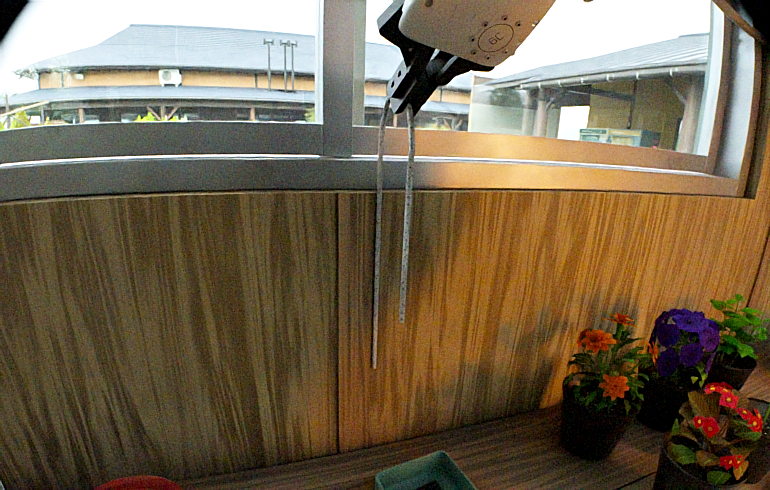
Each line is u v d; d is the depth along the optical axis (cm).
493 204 47.1
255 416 46.5
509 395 59.3
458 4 23.7
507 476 48.8
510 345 55.8
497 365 56.3
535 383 60.3
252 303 41.8
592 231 53.7
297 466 49.3
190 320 40.2
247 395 45.2
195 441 45.1
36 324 35.2
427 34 25.9
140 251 36.5
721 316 73.5
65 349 36.9
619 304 60.7
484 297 51.4
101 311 37.0
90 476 42.2
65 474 41.0
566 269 54.4
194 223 37.3
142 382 40.7
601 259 56.1
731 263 68.7
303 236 41.1
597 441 49.4
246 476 47.2
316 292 43.7
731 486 34.7
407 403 53.3
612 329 62.2
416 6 23.8
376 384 50.6
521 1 23.9
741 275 71.5
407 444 53.9
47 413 38.2
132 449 42.8
